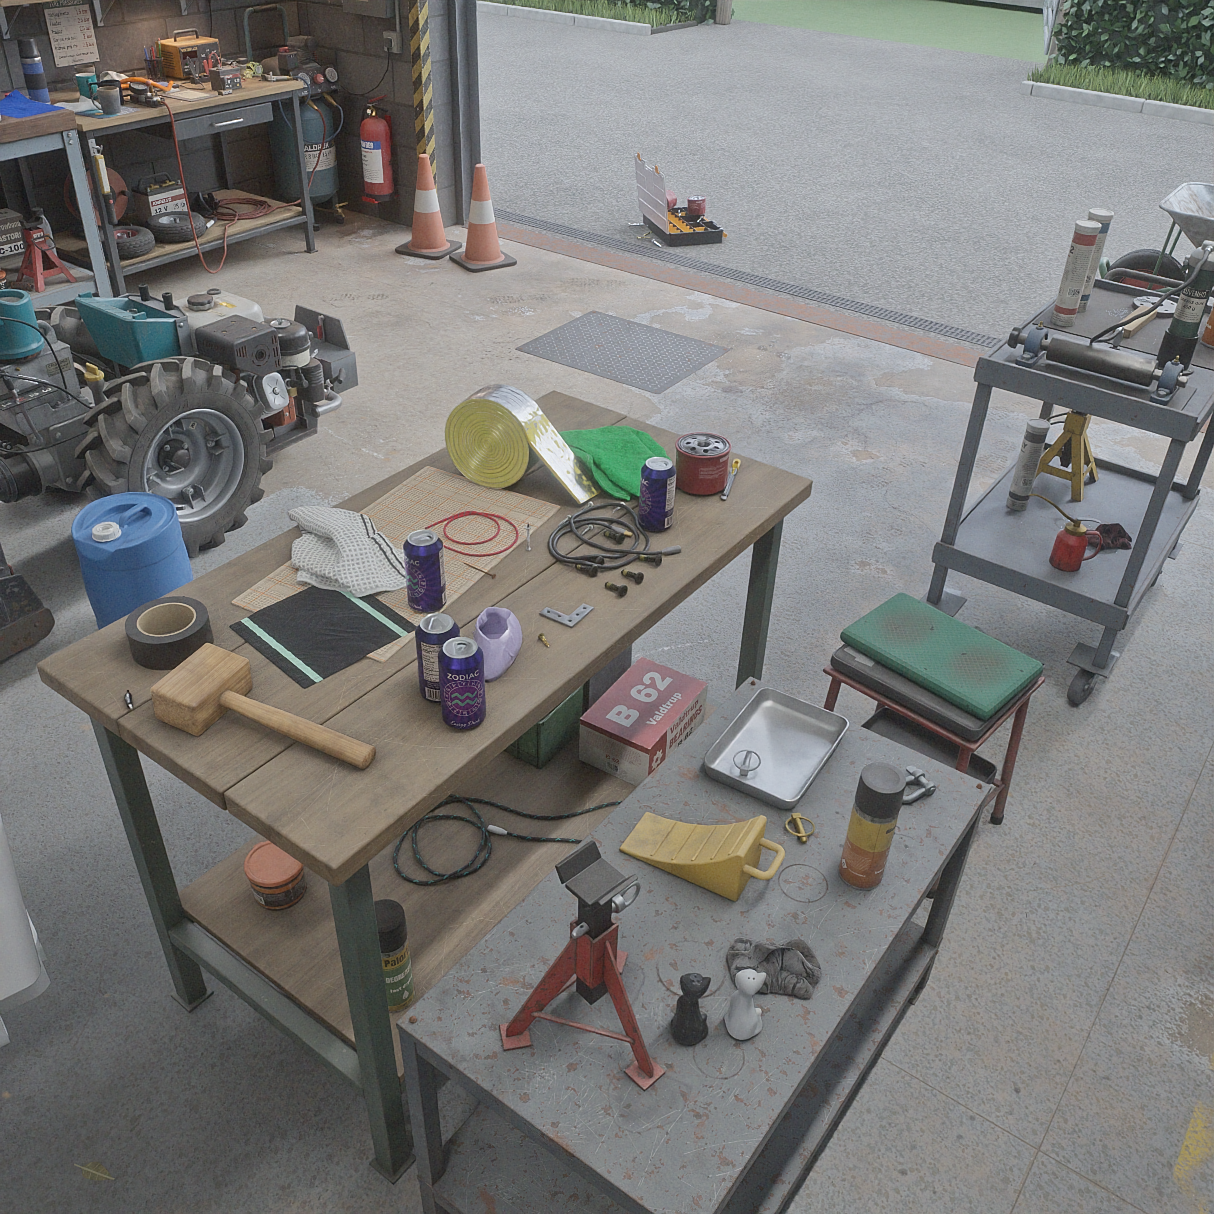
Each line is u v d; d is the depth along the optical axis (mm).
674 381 4362
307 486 3625
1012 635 3071
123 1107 1893
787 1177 1699
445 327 4750
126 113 4474
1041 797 2563
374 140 5521
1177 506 3075
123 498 2869
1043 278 5503
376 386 4255
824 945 1579
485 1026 1460
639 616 1734
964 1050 2028
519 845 2086
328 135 5584
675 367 4472
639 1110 1370
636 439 2112
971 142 7813
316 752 1467
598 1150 1327
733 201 6422
